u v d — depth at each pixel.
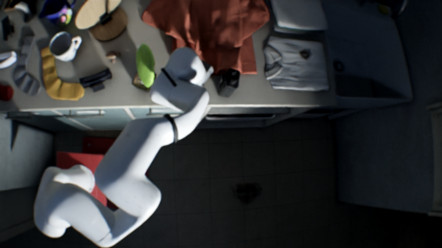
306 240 1.813
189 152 1.775
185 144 1.779
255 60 0.956
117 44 0.884
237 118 1.480
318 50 0.986
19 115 0.998
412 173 1.141
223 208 1.755
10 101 0.783
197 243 1.689
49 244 1.498
